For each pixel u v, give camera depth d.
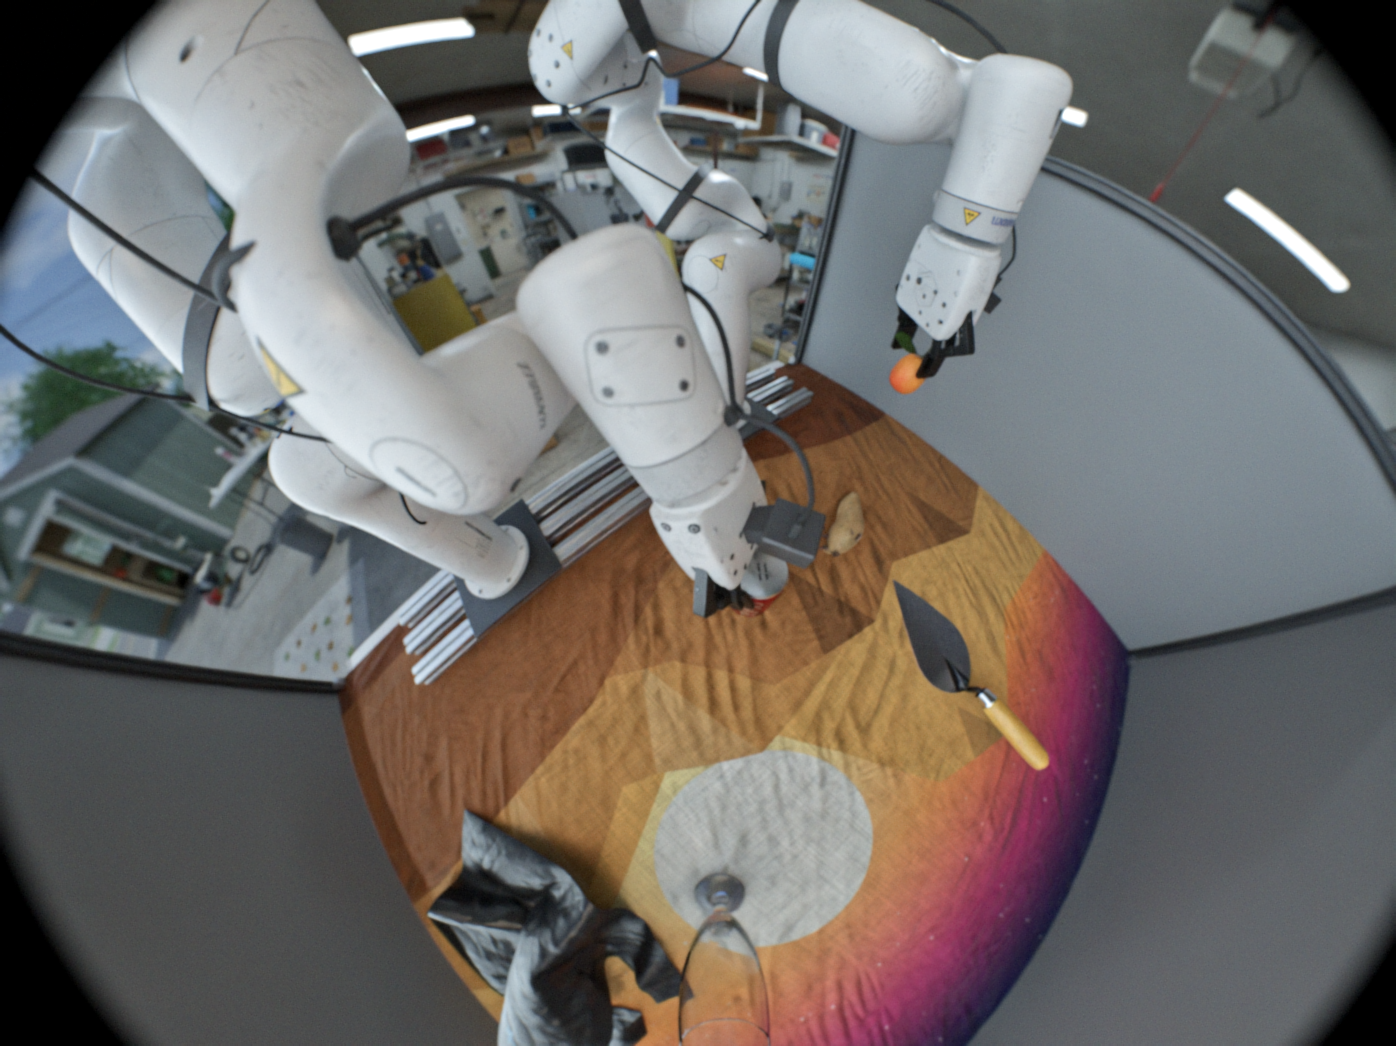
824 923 0.192
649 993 0.131
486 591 0.341
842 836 0.252
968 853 0.217
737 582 0.233
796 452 0.139
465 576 0.300
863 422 0.592
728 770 0.296
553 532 0.412
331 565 1.208
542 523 0.413
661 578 0.410
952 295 0.178
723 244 0.237
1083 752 0.256
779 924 0.195
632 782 0.284
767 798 0.280
